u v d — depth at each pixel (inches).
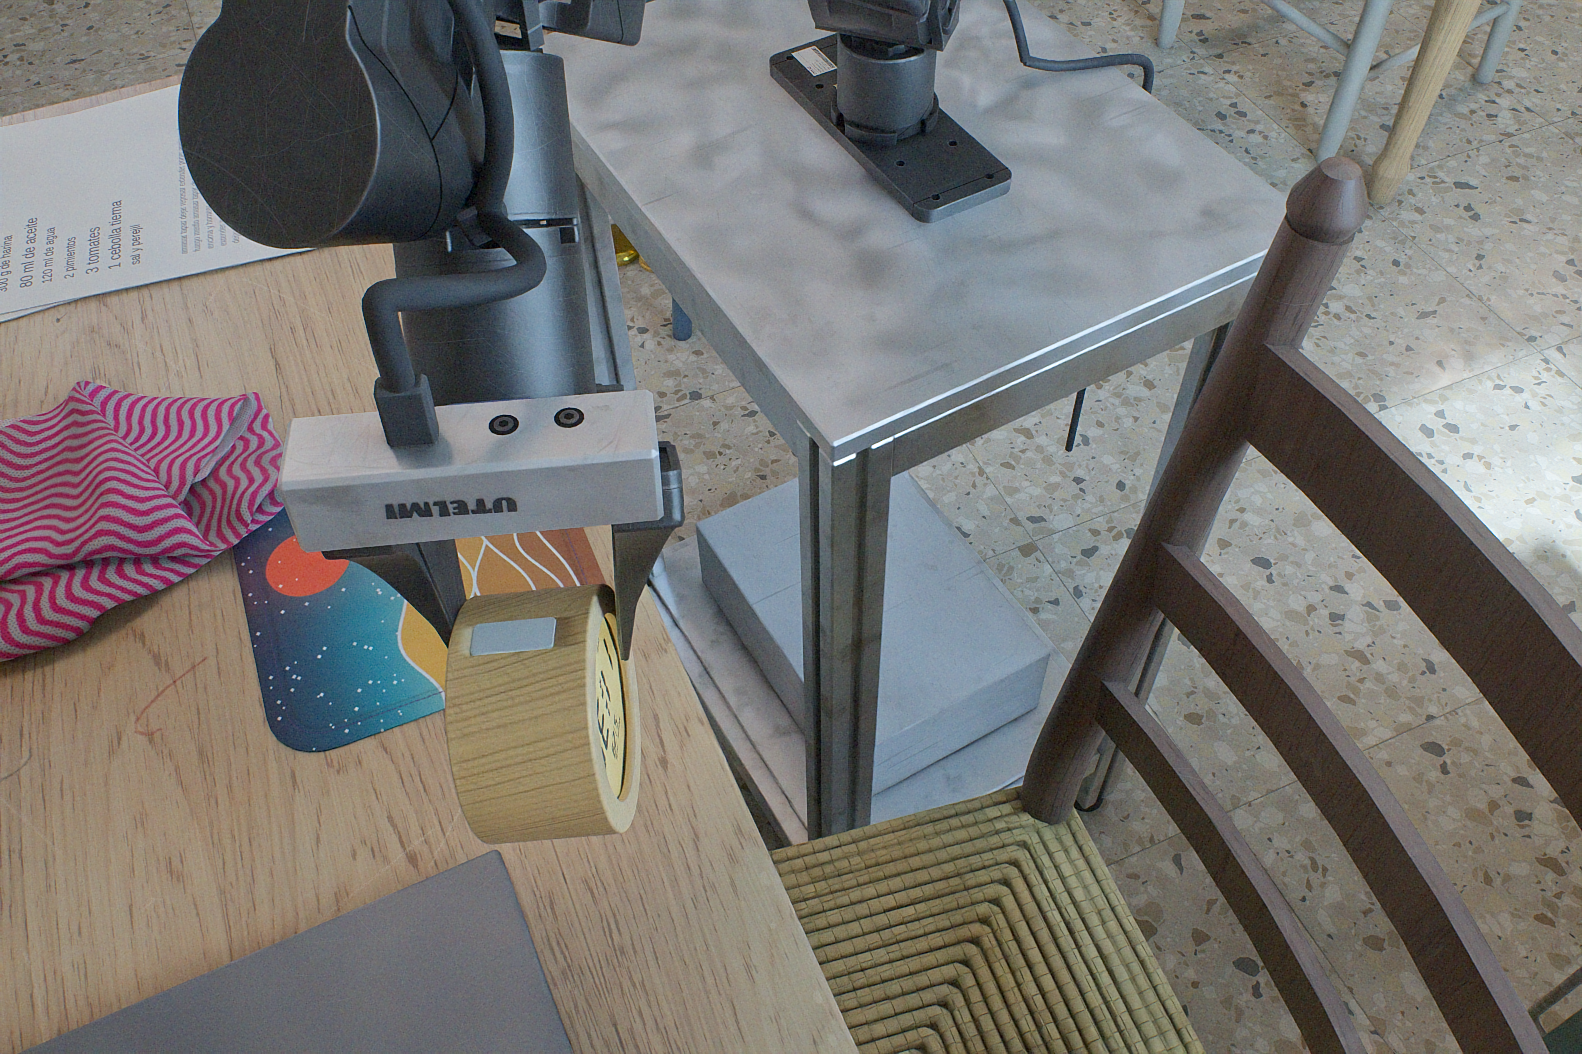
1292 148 82.51
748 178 32.76
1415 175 80.53
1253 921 27.51
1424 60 71.53
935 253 30.80
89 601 25.27
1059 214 31.60
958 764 49.45
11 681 24.99
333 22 11.77
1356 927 51.17
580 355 15.73
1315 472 22.73
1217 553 62.73
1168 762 28.82
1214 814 28.02
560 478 12.44
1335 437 21.92
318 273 32.26
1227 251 30.61
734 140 33.77
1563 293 73.60
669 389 70.44
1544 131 83.05
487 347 15.00
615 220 34.93
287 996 20.13
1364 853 23.64
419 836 22.80
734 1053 20.39
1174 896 52.13
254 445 27.99
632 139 33.90
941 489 65.62
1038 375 29.39
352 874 22.39
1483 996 21.02
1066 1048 31.71
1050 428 68.04
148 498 26.15
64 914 22.05
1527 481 65.09
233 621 25.76
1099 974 32.69
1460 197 79.11
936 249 30.89
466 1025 19.80
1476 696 57.51
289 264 32.50
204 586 26.31
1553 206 78.38
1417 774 55.22
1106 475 65.95
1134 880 52.59
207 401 28.77
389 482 12.17
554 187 15.14
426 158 12.70
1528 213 78.03
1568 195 79.00
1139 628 28.60
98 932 21.84
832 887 34.27
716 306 30.10
